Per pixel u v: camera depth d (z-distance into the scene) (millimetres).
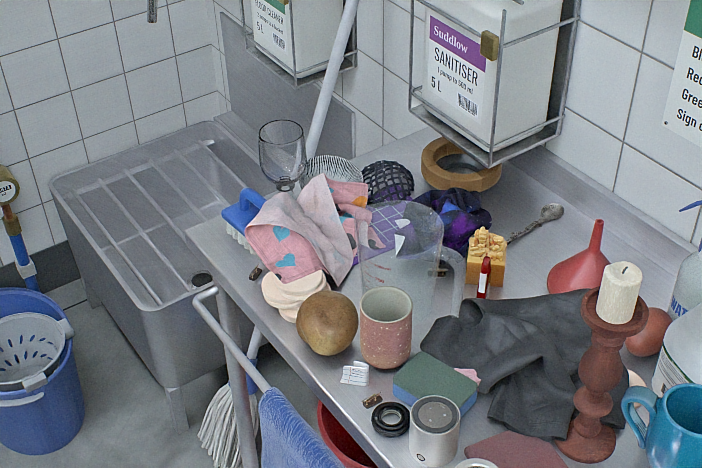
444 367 1192
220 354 2192
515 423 1132
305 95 2156
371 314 1237
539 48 1343
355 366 1205
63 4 2233
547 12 1311
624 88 1322
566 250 1409
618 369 1035
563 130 1467
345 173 1532
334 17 1833
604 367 1029
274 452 1311
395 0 1717
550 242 1424
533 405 1170
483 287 1298
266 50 1906
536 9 1295
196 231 1462
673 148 1289
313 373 1231
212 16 2460
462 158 1571
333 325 1214
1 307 2315
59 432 2202
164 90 2534
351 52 1894
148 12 1990
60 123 2401
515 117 1398
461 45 1362
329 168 1536
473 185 1478
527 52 1332
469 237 1427
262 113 2405
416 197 1517
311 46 1839
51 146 2421
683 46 1199
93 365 2447
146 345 2099
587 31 1339
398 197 1494
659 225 1357
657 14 1221
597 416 1078
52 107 2363
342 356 1253
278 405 1247
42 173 2449
